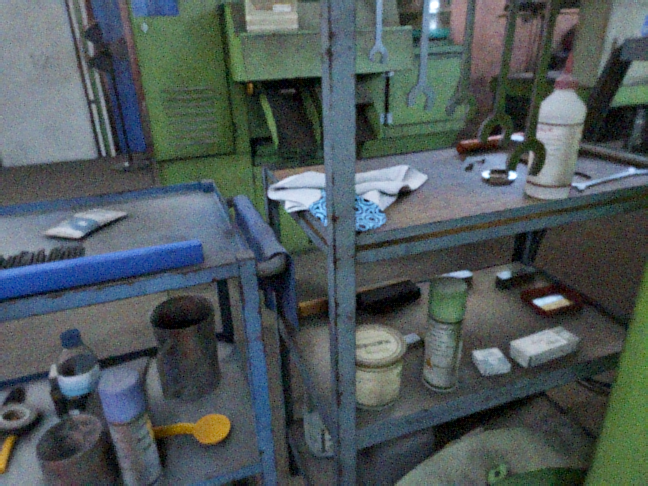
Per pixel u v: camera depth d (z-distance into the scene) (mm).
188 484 713
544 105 723
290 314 756
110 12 4444
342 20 507
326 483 1082
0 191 3765
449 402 813
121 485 737
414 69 2004
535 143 692
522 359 908
